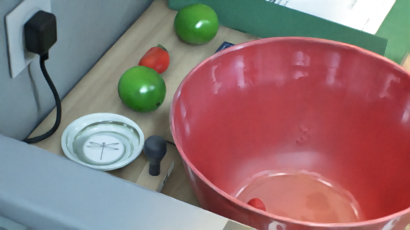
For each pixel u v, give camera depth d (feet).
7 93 3.295
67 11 3.531
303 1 4.335
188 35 3.947
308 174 3.423
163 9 4.242
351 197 3.338
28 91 3.442
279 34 4.052
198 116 3.181
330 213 3.288
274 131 3.416
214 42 4.068
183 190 3.352
